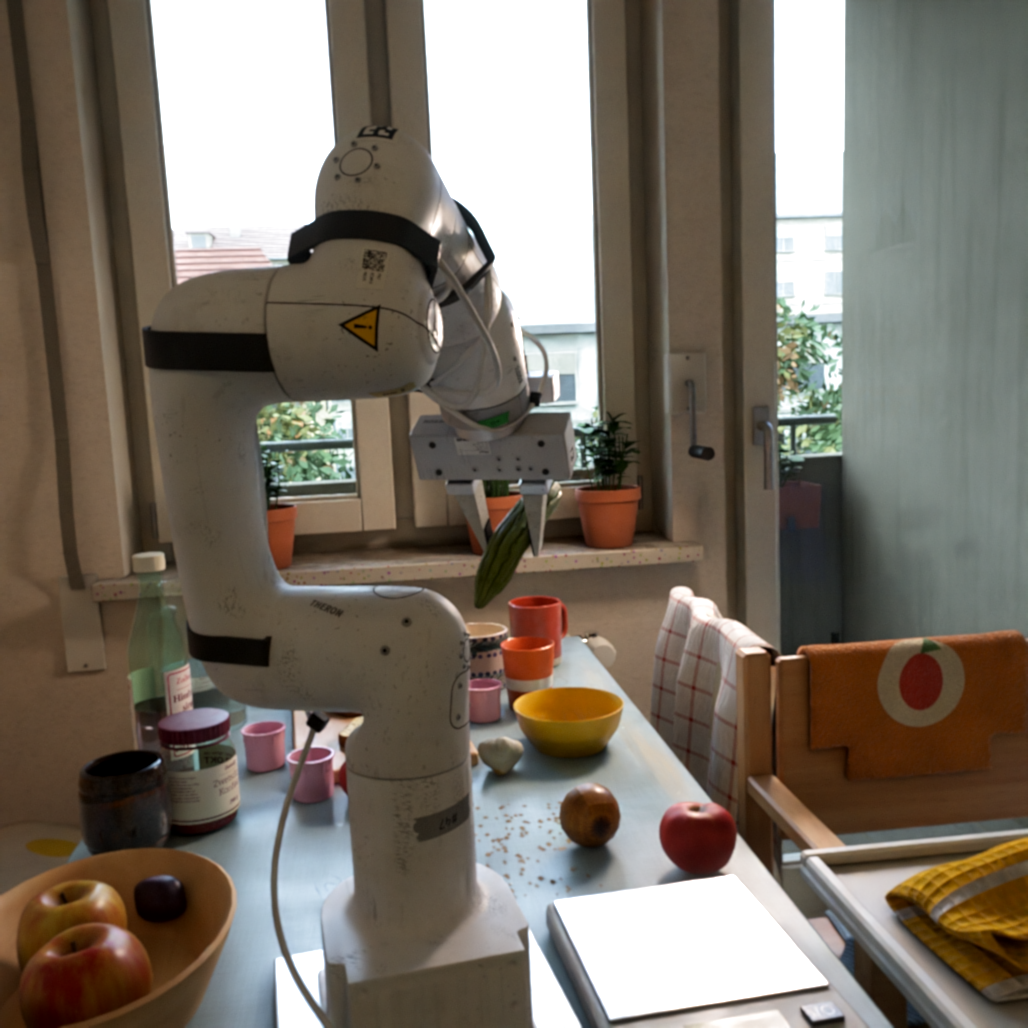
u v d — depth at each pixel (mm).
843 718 1046
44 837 1496
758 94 1771
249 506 625
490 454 857
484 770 1093
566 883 838
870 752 1054
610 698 1182
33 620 1717
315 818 989
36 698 1733
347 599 615
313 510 1833
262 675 610
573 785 1041
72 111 1627
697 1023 615
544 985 680
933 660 1052
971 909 692
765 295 1817
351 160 566
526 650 1257
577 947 699
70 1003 607
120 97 1708
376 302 538
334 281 545
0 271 1643
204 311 559
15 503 1690
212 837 958
